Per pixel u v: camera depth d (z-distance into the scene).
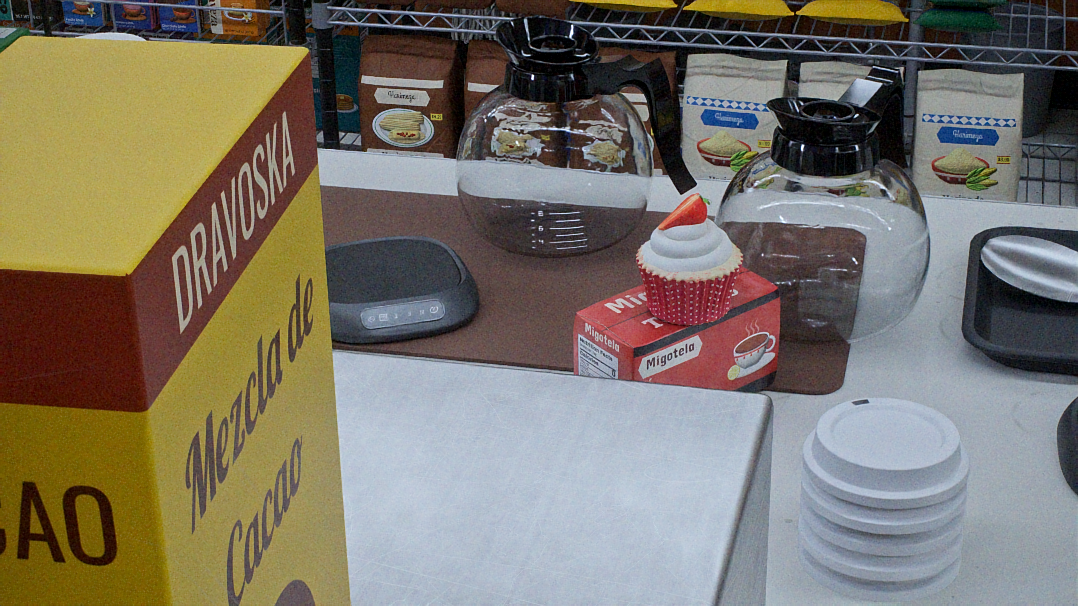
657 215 1.602
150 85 0.372
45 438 0.316
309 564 0.413
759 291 1.306
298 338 0.394
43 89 0.371
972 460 1.260
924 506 1.103
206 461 0.341
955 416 1.311
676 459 0.610
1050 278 1.473
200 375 0.335
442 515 0.584
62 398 0.312
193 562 0.338
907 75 4.475
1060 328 1.414
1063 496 1.220
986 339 1.399
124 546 0.323
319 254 0.406
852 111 1.362
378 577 0.555
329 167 1.715
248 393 0.363
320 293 0.409
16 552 0.327
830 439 1.122
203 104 0.363
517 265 1.523
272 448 0.381
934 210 1.610
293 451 0.396
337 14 3.174
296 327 0.392
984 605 1.119
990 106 2.813
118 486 0.318
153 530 0.321
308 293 0.400
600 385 0.653
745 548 0.598
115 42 0.395
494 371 0.663
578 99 1.487
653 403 0.641
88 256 0.304
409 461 0.612
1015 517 1.200
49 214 0.319
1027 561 1.158
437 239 1.568
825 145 1.343
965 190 2.859
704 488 0.594
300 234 0.391
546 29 1.535
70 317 0.304
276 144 0.371
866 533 1.113
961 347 1.397
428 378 0.659
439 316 1.420
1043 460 1.259
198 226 0.330
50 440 0.316
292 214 0.385
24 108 0.363
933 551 1.122
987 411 1.316
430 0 2.924
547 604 0.542
